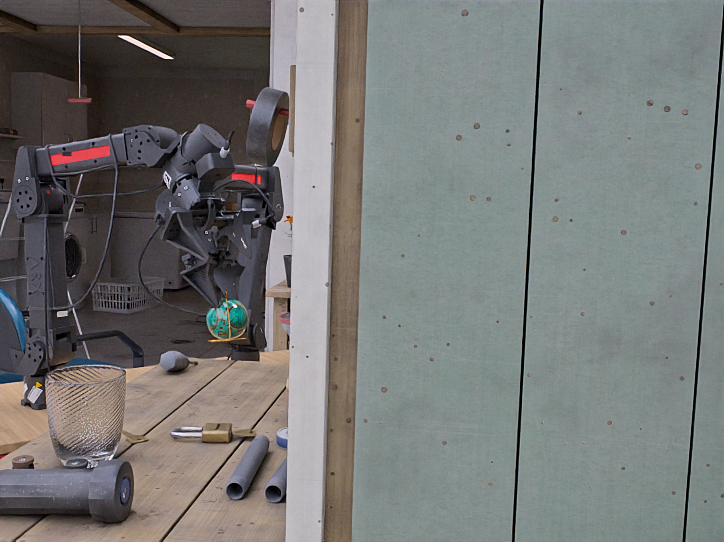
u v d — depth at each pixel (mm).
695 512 562
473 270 561
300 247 572
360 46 571
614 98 539
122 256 8519
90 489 697
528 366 563
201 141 1205
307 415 584
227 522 724
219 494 789
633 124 539
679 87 533
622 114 539
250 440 960
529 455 569
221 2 3822
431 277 564
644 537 567
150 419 1033
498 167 552
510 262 557
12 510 712
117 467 709
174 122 8980
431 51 549
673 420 556
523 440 569
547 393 564
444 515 581
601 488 566
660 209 543
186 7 3953
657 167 540
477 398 570
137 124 9028
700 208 540
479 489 576
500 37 543
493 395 568
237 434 956
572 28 537
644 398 557
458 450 575
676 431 557
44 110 7209
